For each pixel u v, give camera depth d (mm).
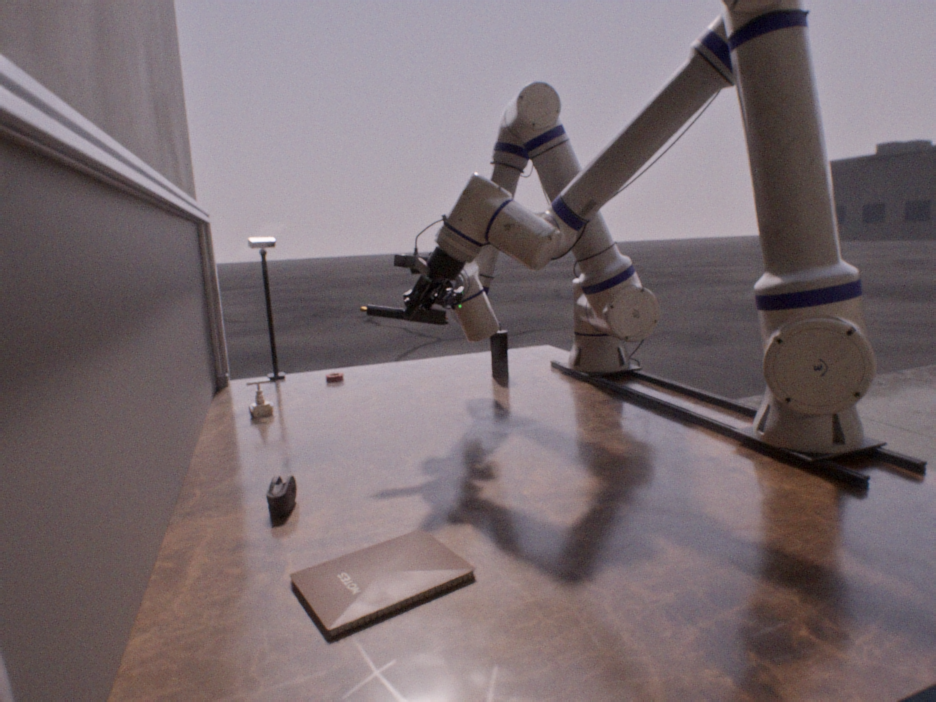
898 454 1075
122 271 863
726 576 757
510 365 2123
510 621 691
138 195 998
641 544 849
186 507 1049
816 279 894
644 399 1566
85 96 1009
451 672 612
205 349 1795
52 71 843
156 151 1723
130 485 778
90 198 734
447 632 677
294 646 664
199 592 779
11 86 430
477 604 727
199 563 854
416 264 1279
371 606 714
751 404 3908
